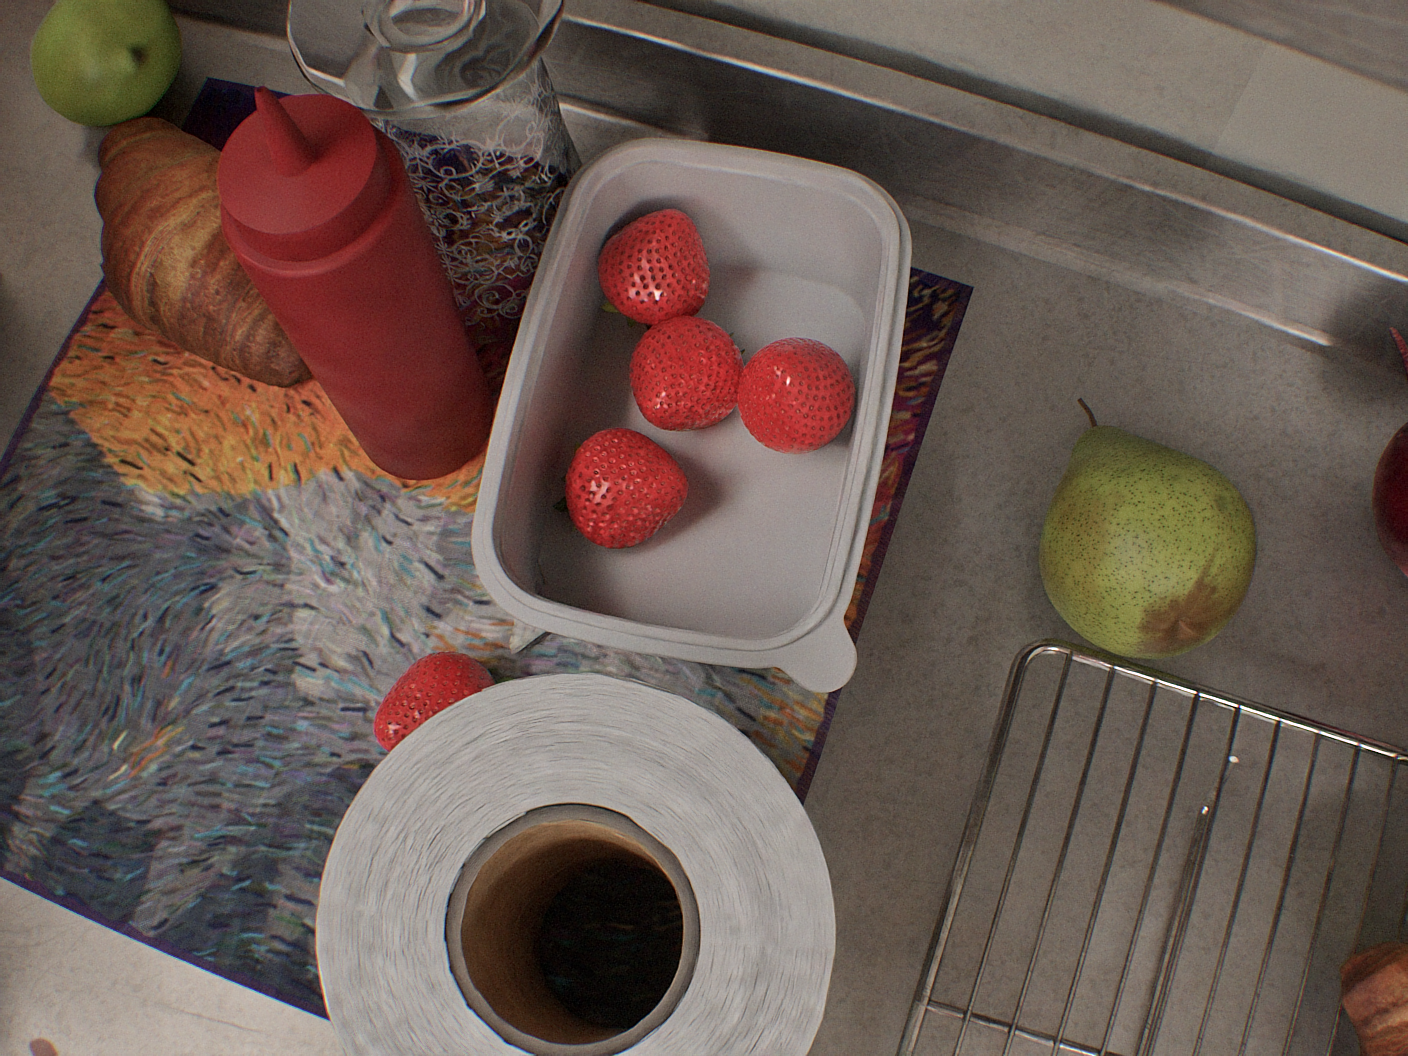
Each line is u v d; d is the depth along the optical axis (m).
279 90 0.565
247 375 0.515
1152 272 0.541
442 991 0.337
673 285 0.493
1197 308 0.543
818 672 0.433
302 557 0.507
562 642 0.500
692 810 0.350
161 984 0.464
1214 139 0.506
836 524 0.457
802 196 0.490
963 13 0.489
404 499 0.513
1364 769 0.494
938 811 0.487
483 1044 0.333
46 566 0.504
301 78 0.567
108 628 0.498
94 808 0.479
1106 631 0.458
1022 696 0.499
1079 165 0.493
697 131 0.554
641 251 0.489
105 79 0.510
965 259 0.547
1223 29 0.448
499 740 0.354
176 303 0.498
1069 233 0.536
